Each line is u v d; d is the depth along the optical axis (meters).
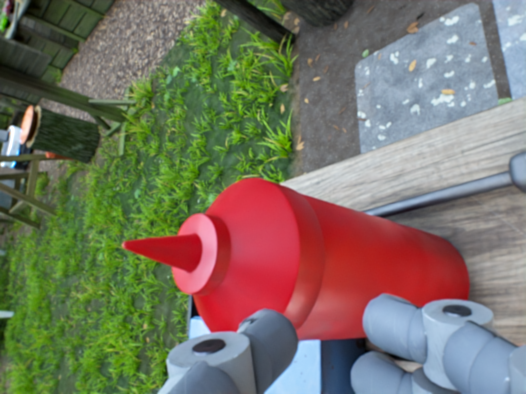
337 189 0.391
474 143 0.303
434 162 0.324
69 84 4.382
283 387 0.311
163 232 2.148
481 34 1.134
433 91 1.212
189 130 2.267
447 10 1.227
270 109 1.773
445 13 1.230
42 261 3.905
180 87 2.444
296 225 0.167
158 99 2.641
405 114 1.268
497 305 0.272
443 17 1.231
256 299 0.165
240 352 0.083
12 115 6.776
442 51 1.214
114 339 2.399
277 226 0.168
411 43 1.299
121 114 2.869
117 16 3.590
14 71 2.423
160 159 2.466
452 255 0.280
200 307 0.186
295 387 0.302
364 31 1.455
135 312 2.338
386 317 0.101
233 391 0.077
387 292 0.211
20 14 3.772
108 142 3.168
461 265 0.283
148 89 2.742
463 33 1.174
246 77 1.912
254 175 1.742
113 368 2.411
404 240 0.237
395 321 0.099
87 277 2.981
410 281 0.226
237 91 1.934
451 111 1.159
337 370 0.306
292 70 1.711
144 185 2.565
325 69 1.560
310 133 1.561
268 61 1.786
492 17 1.121
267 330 0.100
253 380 0.087
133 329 2.318
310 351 0.298
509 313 0.266
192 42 2.432
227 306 0.170
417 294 0.233
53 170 4.216
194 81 2.328
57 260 3.571
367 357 0.117
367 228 0.213
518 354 0.071
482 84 1.107
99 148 3.294
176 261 0.163
